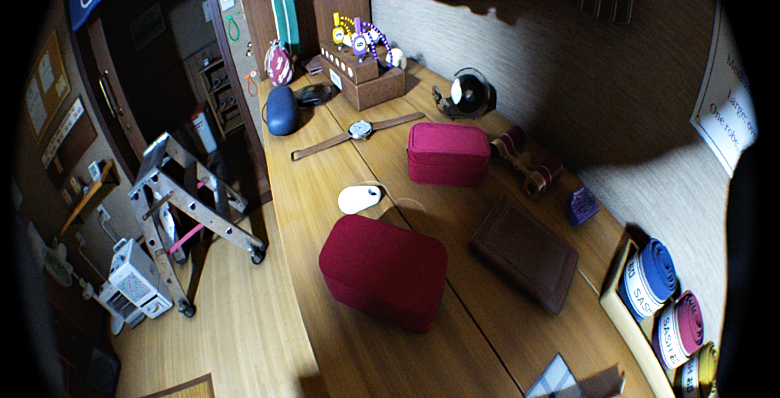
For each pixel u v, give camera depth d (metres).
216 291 1.152
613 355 0.127
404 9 0.521
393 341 0.179
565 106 0.267
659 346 0.094
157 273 0.998
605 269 0.185
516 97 0.349
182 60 1.667
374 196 0.267
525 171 0.266
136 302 0.833
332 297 0.206
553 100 0.283
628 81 0.157
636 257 0.138
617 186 0.218
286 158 0.341
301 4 0.541
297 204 0.281
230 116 2.384
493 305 0.188
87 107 0.441
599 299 0.166
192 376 0.815
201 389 0.783
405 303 0.154
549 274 0.180
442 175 0.271
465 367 0.160
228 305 1.101
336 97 0.455
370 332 0.185
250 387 0.838
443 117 0.379
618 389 0.105
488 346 0.167
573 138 0.272
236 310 1.085
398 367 0.166
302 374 0.899
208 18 1.621
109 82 0.562
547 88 0.285
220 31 0.832
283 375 0.891
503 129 0.353
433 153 0.254
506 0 0.279
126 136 0.794
